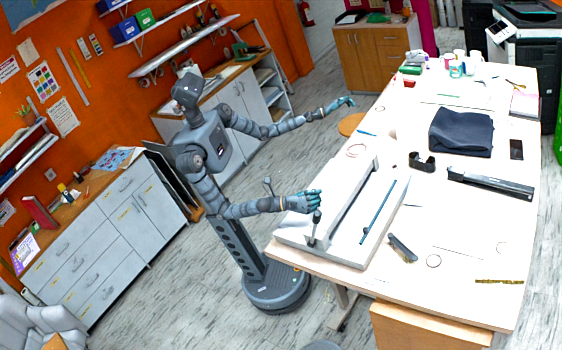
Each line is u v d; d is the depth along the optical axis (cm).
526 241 94.9
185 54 336.2
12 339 152.4
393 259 112.7
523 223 100.7
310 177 313.2
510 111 147.6
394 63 340.5
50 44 226.8
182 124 290.9
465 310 87.2
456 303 90.3
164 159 279.7
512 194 111.7
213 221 179.8
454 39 455.4
